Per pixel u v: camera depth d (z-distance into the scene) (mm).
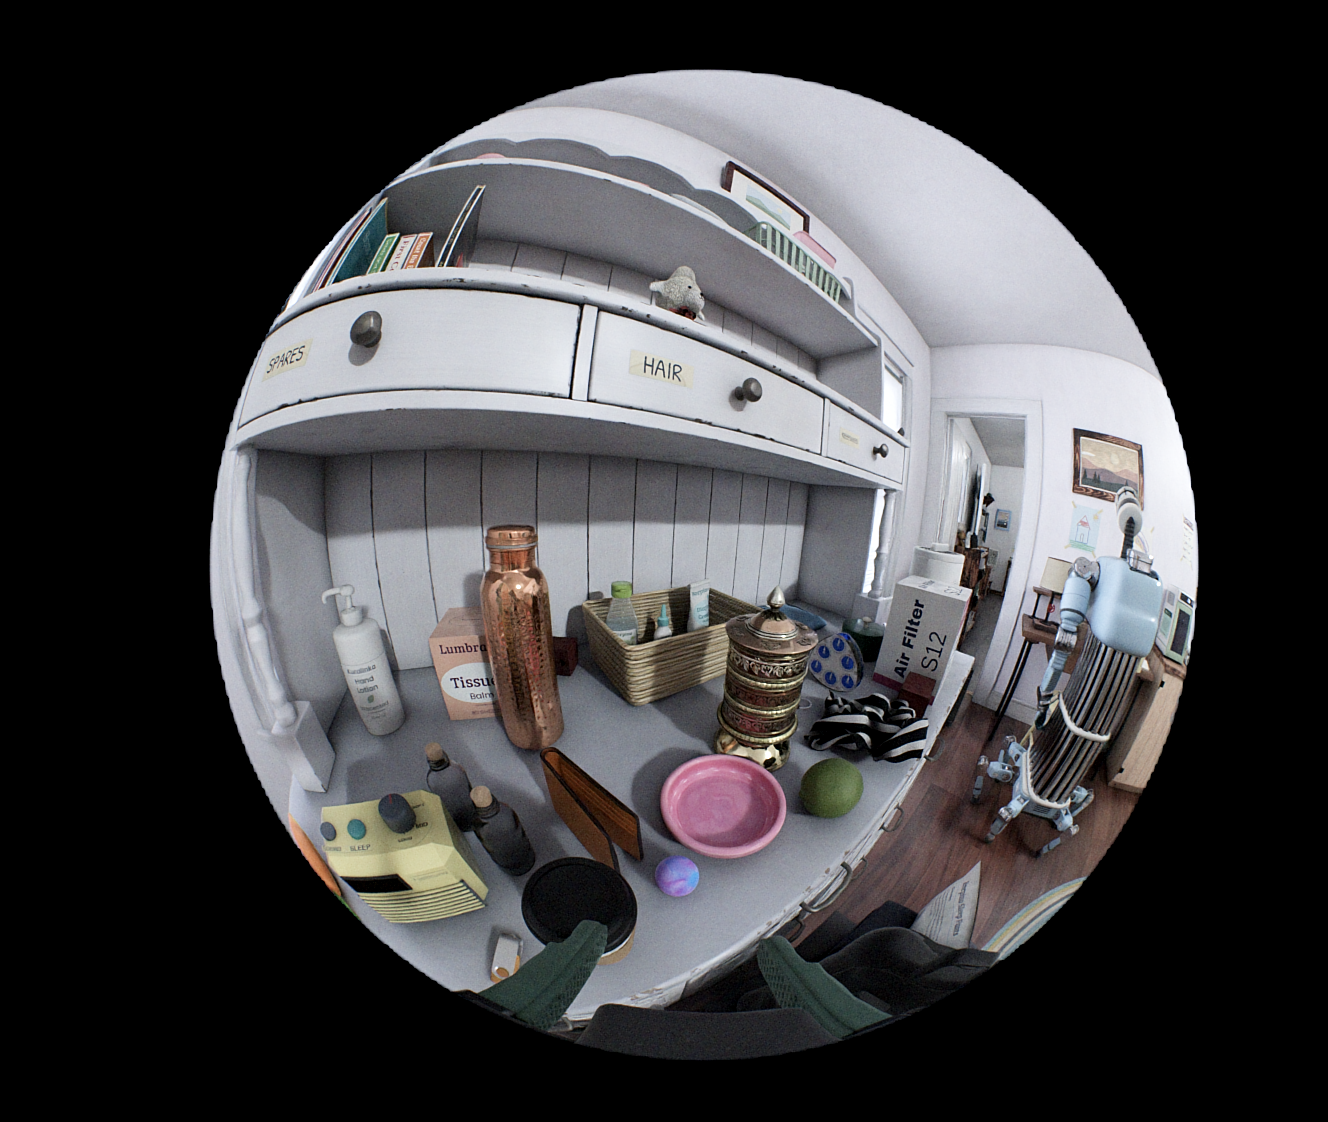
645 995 86
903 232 790
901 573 1965
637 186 259
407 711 317
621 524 608
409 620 402
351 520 315
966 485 3040
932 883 626
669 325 276
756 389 330
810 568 956
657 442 388
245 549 81
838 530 866
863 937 157
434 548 413
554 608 561
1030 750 843
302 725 135
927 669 449
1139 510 429
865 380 734
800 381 402
